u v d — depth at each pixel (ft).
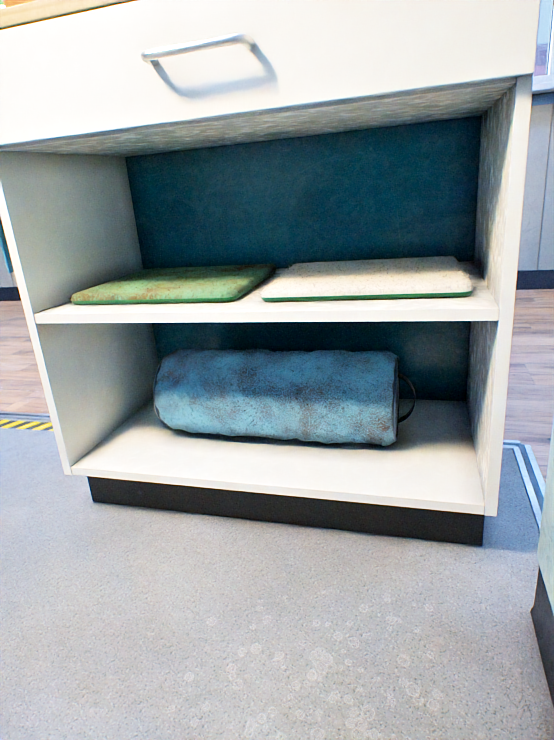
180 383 3.431
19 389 6.096
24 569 3.066
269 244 3.874
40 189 3.094
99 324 3.689
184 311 2.782
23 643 2.548
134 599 2.764
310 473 3.090
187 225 4.007
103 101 2.424
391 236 3.605
